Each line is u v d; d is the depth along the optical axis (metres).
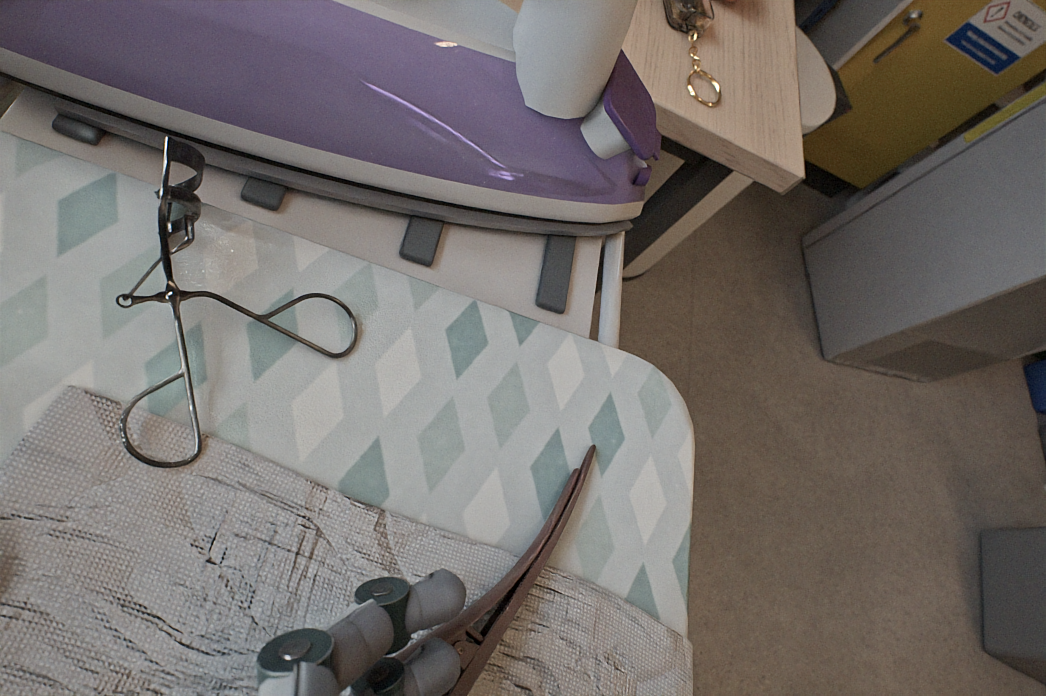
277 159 0.223
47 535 0.148
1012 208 1.241
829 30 1.531
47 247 0.174
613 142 0.227
